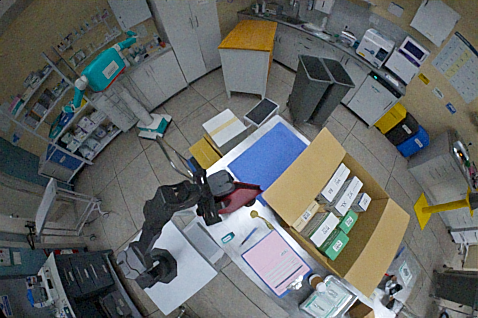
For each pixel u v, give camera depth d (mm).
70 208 1488
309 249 459
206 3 1377
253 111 1504
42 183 977
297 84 1505
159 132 1839
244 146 837
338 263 464
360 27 1271
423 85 993
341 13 1321
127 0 854
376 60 1160
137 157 1854
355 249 446
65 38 649
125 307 815
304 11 1725
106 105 1438
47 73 589
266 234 636
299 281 510
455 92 584
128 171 1765
